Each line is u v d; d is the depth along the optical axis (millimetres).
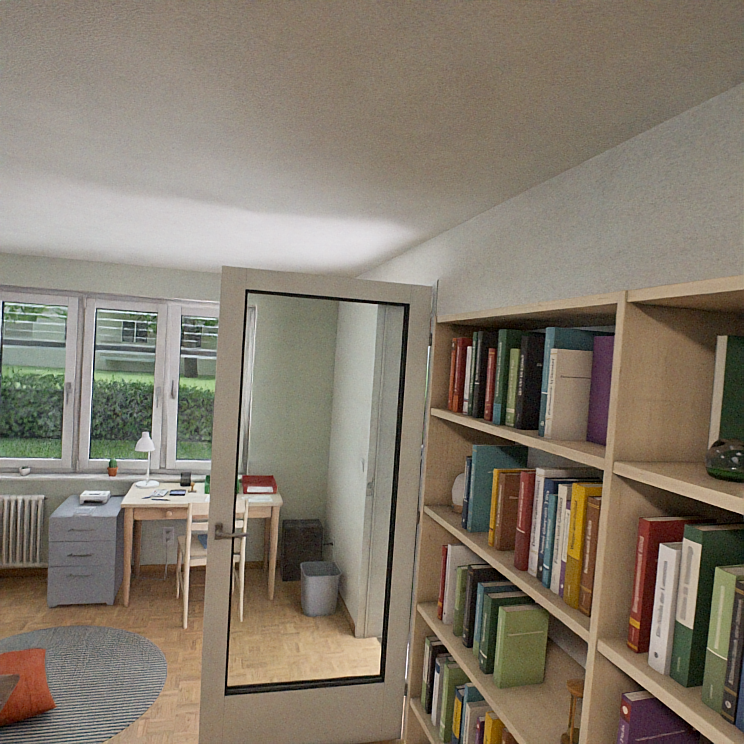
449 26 920
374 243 2769
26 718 2492
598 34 911
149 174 1850
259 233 2702
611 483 871
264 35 982
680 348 895
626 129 1267
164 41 1019
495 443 1696
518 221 1812
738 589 677
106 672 2902
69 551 3554
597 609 880
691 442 912
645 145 1266
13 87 1240
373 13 898
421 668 1667
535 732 1087
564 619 965
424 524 1644
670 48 934
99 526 3599
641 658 824
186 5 904
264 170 1740
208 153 1614
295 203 2110
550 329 1110
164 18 945
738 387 831
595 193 1435
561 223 1577
